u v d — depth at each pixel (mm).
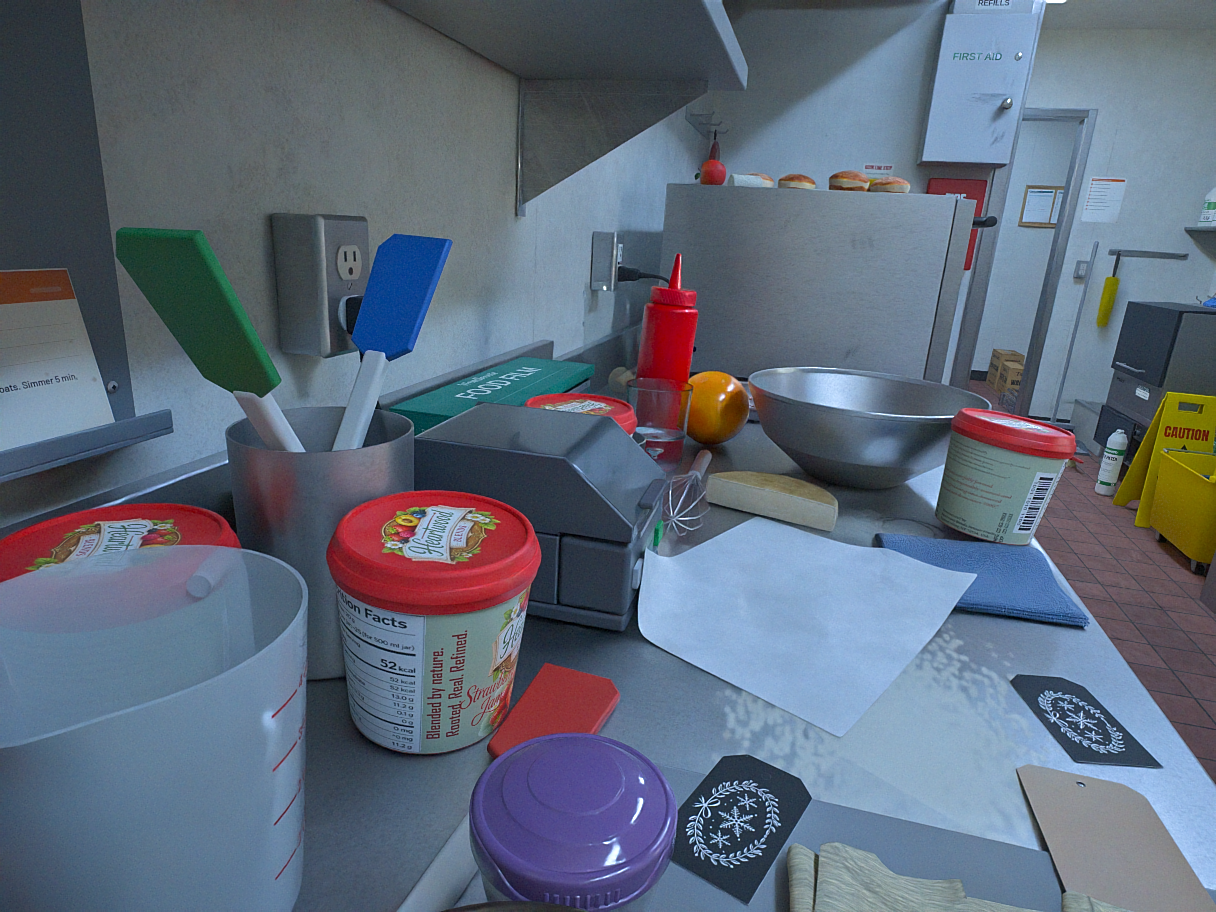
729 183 1781
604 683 454
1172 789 403
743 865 332
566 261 1288
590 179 1357
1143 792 400
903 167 2478
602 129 993
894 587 615
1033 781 400
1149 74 4499
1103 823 371
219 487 536
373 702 387
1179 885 333
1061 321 4993
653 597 572
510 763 292
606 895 249
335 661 451
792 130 2538
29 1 385
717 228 1523
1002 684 493
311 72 605
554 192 1186
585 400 741
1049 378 5107
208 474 524
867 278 1471
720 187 1500
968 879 332
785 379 1015
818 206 1460
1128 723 459
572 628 532
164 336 501
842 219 1454
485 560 376
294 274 588
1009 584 626
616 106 981
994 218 1465
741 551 678
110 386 460
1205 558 2867
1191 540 2905
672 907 310
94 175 433
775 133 2555
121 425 439
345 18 637
